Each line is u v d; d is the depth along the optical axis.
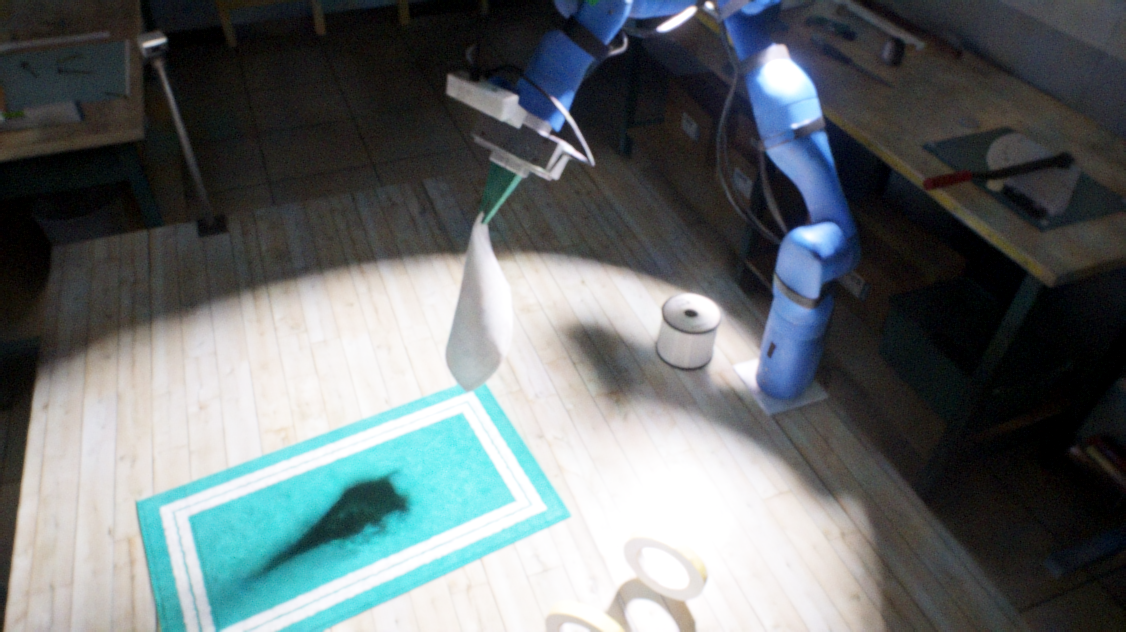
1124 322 2.111
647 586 1.136
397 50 4.381
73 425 1.331
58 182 2.102
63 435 1.315
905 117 2.031
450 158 3.558
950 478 2.311
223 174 3.421
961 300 2.356
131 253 1.675
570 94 1.029
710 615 1.106
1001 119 2.034
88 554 1.155
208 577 1.130
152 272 1.631
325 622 1.084
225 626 1.077
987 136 1.947
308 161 3.513
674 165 3.134
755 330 1.540
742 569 1.160
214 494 1.233
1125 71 1.958
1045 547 2.148
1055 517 2.219
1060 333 2.300
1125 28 1.934
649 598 1.123
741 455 1.314
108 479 1.252
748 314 1.574
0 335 2.349
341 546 1.171
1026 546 2.149
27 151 1.944
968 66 2.265
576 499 1.243
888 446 2.394
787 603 1.122
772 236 1.276
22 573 1.131
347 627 1.082
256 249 1.695
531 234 1.755
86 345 1.471
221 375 1.422
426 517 1.210
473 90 0.933
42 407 1.358
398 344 1.490
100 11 2.549
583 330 1.530
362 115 3.832
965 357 2.361
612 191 1.889
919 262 2.375
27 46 2.343
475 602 1.113
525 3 4.916
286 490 1.241
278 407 1.370
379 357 1.464
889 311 2.267
